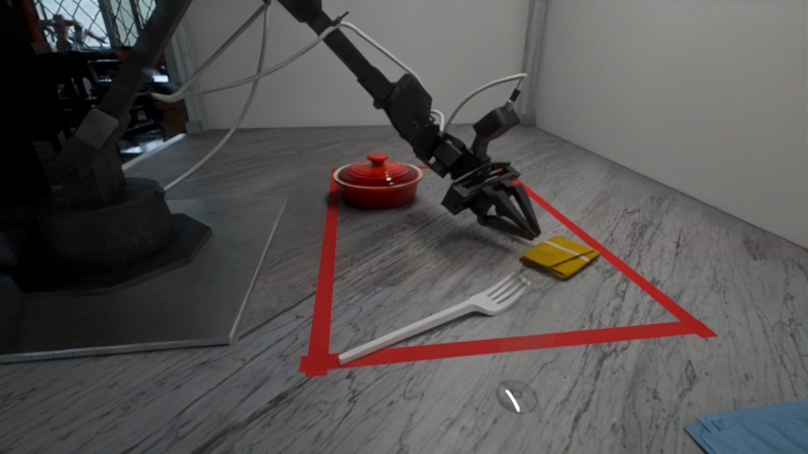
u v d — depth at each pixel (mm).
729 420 286
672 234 579
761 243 554
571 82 1092
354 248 537
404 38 1229
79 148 406
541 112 1276
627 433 283
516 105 1366
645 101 820
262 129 1266
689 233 582
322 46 1208
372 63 1248
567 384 324
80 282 427
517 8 1235
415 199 705
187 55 1137
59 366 340
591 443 276
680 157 739
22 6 6281
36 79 2386
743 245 548
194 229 548
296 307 417
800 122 538
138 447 272
